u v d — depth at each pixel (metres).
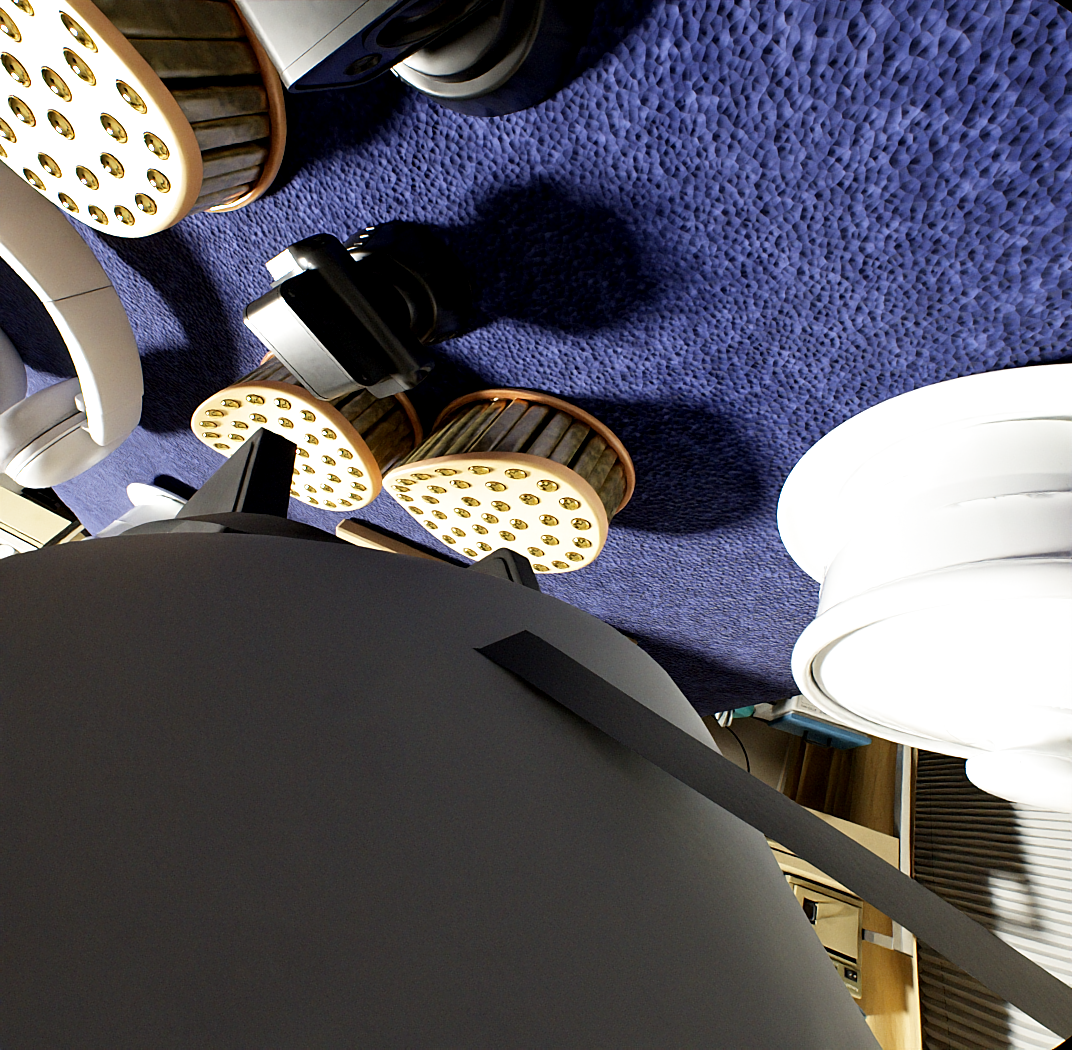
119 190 0.113
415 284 0.134
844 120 0.083
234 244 0.161
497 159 0.111
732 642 0.255
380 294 0.127
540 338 0.152
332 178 0.129
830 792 1.202
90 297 0.177
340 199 0.134
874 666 0.102
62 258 0.166
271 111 0.113
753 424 0.149
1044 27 0.068
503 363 0.166
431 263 0.133
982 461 0.100
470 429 0.165
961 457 0.104
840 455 0.133
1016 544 0.080
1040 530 0.080
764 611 0.223
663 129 0.095
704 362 0.139
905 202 0.090
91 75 0.090
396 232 0.132
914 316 0.106
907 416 0.116
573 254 0.126
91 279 0.175
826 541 0.162
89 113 0.099
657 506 0.195
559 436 0.163
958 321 0.102
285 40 0.066
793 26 0.077
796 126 0.087
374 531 0.294
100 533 0.335
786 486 0.146
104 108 0.096
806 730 1.093
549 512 0.167
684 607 0.245
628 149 0.100
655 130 0.096
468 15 0.072
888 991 0.821
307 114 0.116
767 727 1.719
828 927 0.826
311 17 0.063
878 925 0.881
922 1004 0.936
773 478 0.163
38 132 0.107
